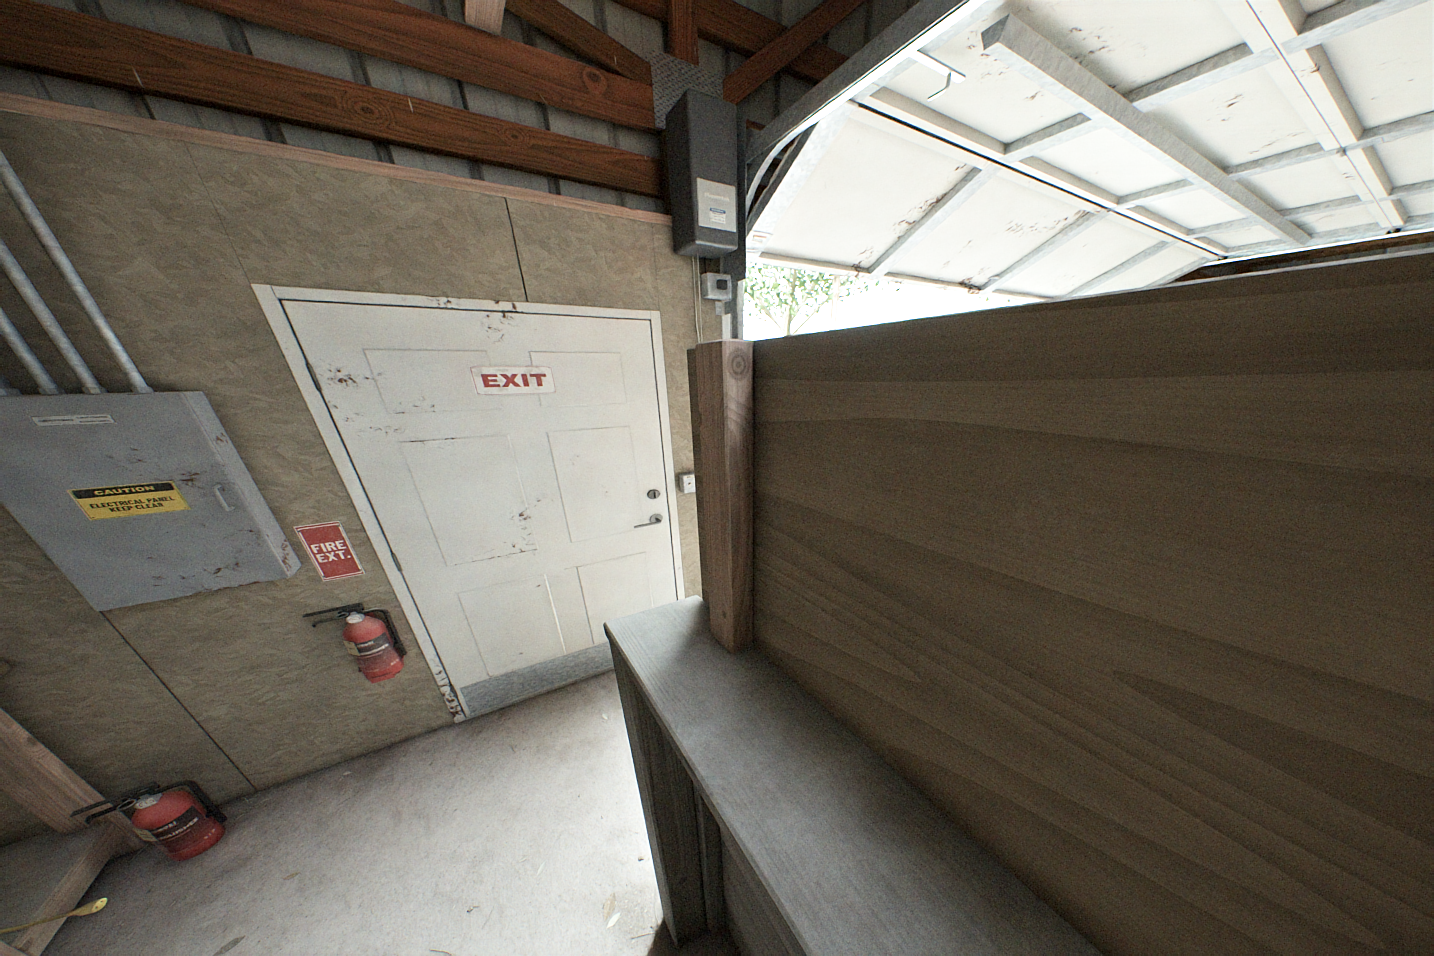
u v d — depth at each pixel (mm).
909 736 396
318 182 1041
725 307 1677
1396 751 166
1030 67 954
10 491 919
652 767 742
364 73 1143
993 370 253
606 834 1332
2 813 1178
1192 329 182
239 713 1372
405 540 1425
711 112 1265
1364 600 163
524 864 1252
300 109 1081
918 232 1725
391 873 1234
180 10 969
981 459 273
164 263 970
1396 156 1513
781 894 325
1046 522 250
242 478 1131
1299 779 190
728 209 1390
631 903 1156
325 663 1444
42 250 887
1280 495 174
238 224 1003
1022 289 2546
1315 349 158
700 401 492
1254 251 2605
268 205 1015
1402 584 155
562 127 1381
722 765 433
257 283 1052
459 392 1343
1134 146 1421
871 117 1177
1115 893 272
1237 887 219
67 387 967
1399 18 915
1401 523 152
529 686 1885
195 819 1271
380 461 1310
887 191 1504
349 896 1180
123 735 1246
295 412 1173
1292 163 1489
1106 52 1001
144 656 1205
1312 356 159
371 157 1197
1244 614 191
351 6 1040
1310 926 199
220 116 1048
